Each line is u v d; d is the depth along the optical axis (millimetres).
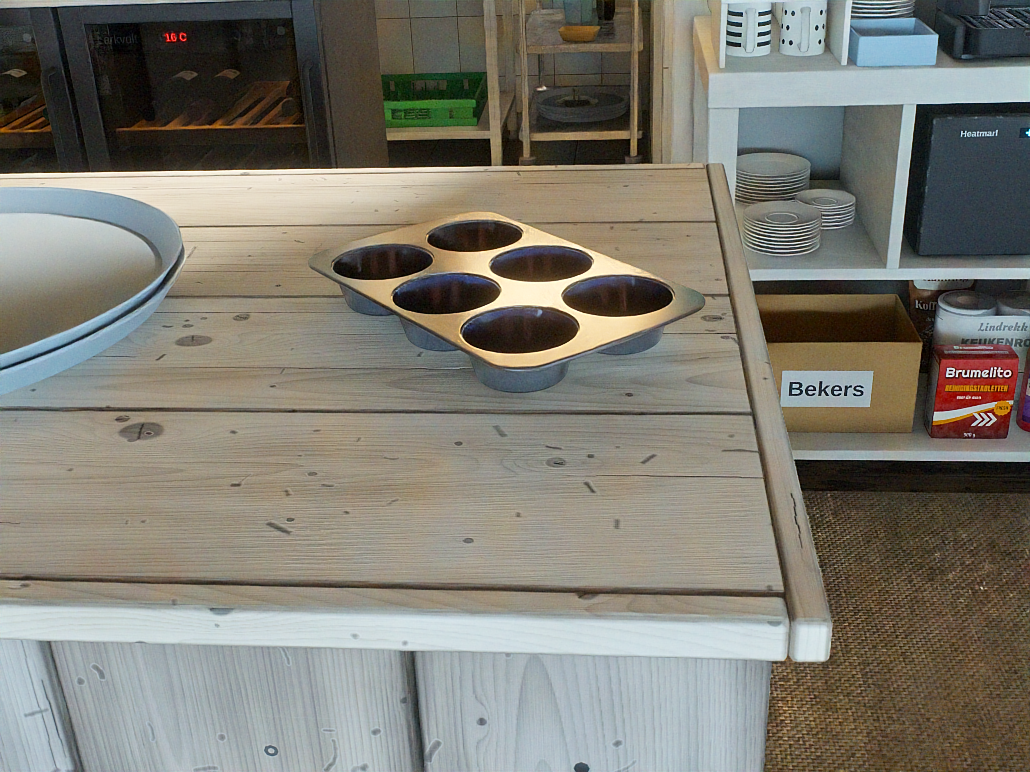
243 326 827
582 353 690
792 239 2176
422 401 712
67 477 649
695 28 2447
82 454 671
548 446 657
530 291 777
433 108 4477
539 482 623
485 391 721
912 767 1753
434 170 1153
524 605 529
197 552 578
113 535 595
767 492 609
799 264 2187
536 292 775
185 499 623
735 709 561
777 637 515
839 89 2006
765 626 513
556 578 546
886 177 2147
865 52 1999
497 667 564
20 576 569
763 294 2531
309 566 563
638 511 594
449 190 1092
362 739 592
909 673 1937
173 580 561
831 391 2345
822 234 2326
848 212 2332
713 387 712
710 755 575
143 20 2216
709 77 2018
